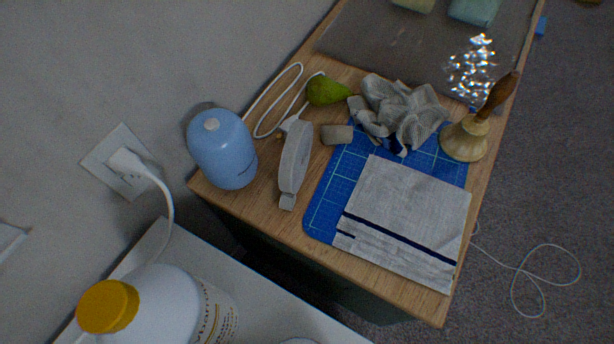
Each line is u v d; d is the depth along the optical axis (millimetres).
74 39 290
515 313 870
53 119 304
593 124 1188
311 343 280
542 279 909
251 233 622
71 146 332
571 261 937
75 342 390
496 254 952
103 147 362
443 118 540
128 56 346
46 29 268
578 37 1436
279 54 645
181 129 475
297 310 409
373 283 422
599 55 1375
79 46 297
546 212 1016
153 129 425
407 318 527
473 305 882
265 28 560
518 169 1098
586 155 1120
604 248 954
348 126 516
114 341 220
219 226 742
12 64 257
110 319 197
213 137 391
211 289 317
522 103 1247
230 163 410
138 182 436
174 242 458
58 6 268
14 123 276
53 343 396
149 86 389
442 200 473
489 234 983
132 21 333
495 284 909
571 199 1037
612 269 923
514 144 1150
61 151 325
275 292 421
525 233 983
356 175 503
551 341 834
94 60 315
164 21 368
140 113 394
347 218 464
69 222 370
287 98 592
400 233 449
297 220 469
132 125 391
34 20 258
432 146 528
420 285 420
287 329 398
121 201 429
